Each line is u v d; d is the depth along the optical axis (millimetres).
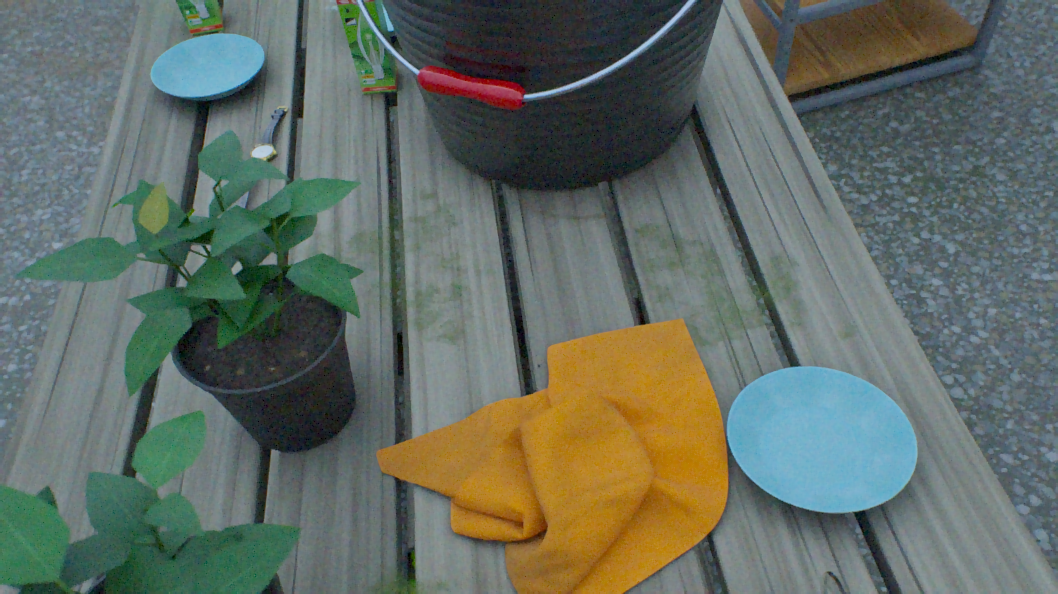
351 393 661
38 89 2447
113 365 730
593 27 663
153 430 445
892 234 1821
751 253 751
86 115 2358
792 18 1897
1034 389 1555
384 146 889
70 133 2312
